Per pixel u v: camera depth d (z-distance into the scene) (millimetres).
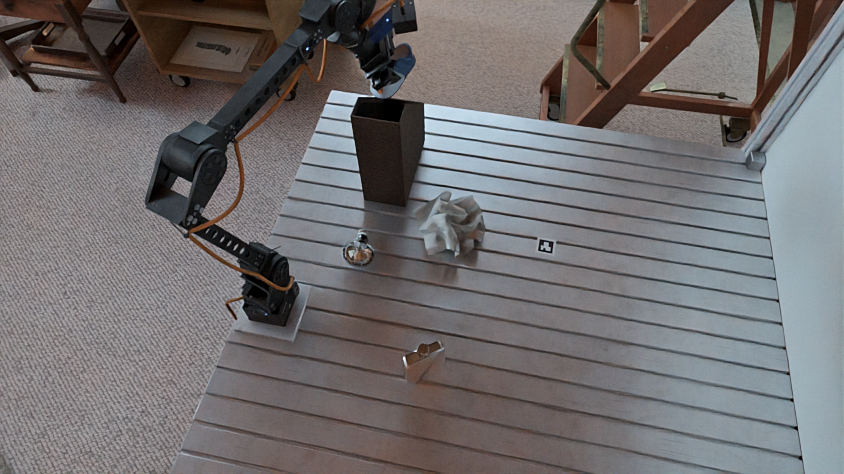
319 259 1450
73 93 2808
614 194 1561
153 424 1941
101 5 3185
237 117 938
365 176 1459
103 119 2713
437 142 1663
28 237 2352
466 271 1429
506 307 1375
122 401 1984
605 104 1964
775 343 1324
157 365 2053
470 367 1294
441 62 2925
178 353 2078
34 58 2701
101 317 2156
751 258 1448
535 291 1398
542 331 1341
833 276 1185
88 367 2051
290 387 1271
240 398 1258
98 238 2349
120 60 2722
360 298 1389
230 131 936
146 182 2507
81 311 2170
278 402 1253
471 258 1450
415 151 1538
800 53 1684
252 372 1290
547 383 1274
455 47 2988
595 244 1472
